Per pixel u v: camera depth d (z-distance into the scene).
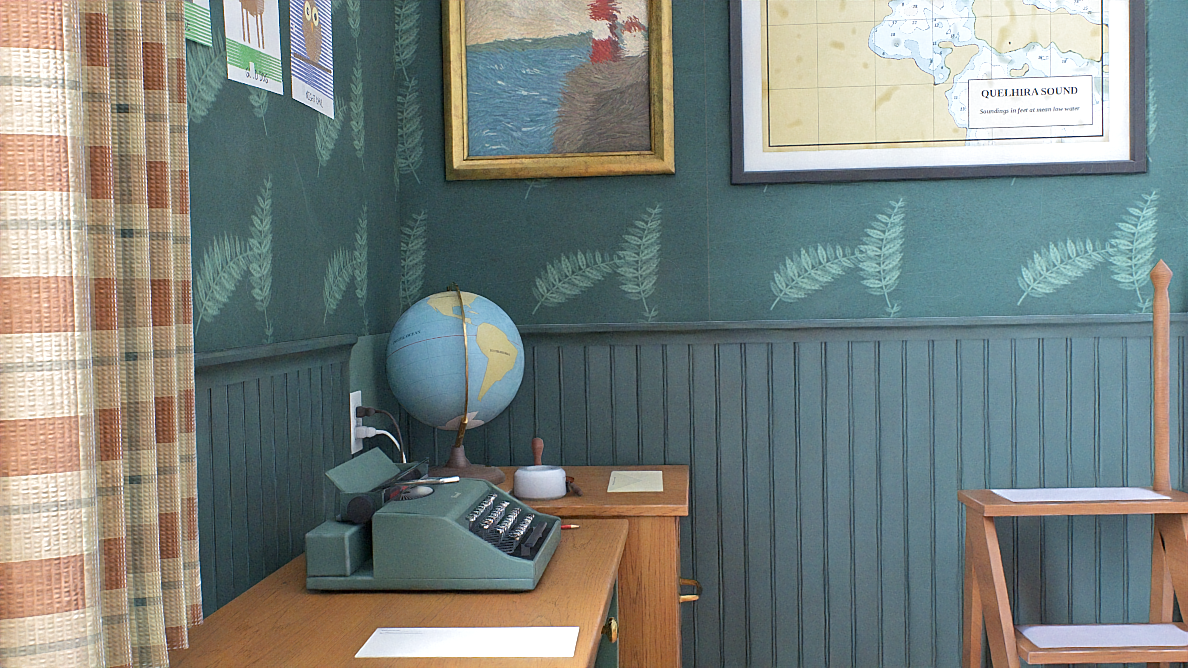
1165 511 2.157
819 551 2.486
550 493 2.083
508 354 2.225
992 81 2.418
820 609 2.490
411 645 1.294
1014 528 2.448
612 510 2.023
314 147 1.973
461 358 2.169
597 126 2.492
